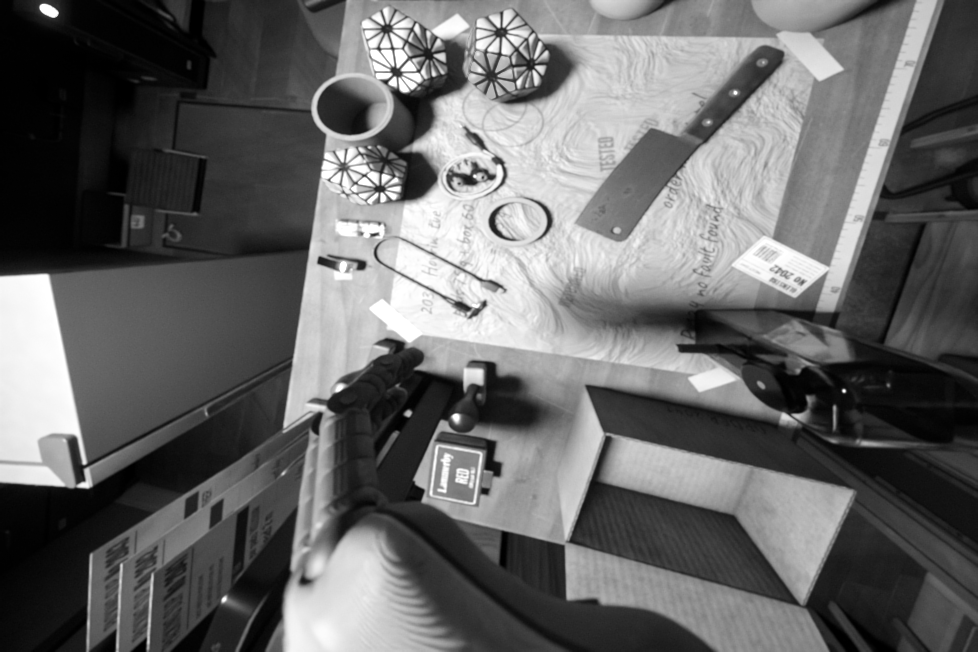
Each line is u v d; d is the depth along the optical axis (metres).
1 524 1.040
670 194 0.257
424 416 0.237
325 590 0.052
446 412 0.299
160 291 0.467
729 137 0.248
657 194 0.252
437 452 0.285
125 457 0.409
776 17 0.230
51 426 0.375
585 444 0.235
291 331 0.709
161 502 1.381
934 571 0.364
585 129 0.262
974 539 0.356
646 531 0.238
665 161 0.248
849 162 0.238
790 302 0.251
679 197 0.256
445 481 0.286
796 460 0.213
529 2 0.261
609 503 0.258
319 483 0.072
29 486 1.088
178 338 0.484
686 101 0.250
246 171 1.265
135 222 1.284
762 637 0.186
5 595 1.022
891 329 0.902
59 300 0.366
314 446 0.094
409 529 0.059
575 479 0.235
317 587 0.053
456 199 0.281
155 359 0.452
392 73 0.231
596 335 0.273
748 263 0.252
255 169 1.259
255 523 0.215
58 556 1.145
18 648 0.911
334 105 0.261
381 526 0.059
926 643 1.003
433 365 0.297
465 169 0.278
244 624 0.111
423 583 0.052
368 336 0.304
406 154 0.285
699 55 0.246
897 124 0.232
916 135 0.947
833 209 0.242
